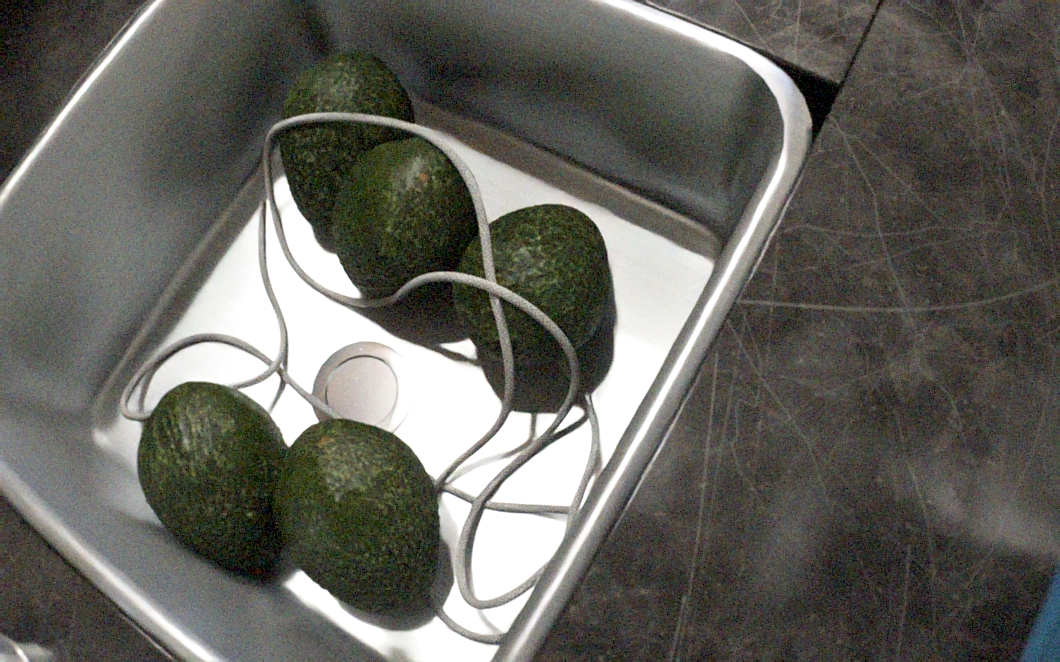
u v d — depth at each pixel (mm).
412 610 368
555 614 234
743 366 256
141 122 364
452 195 357
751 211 274
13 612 248
